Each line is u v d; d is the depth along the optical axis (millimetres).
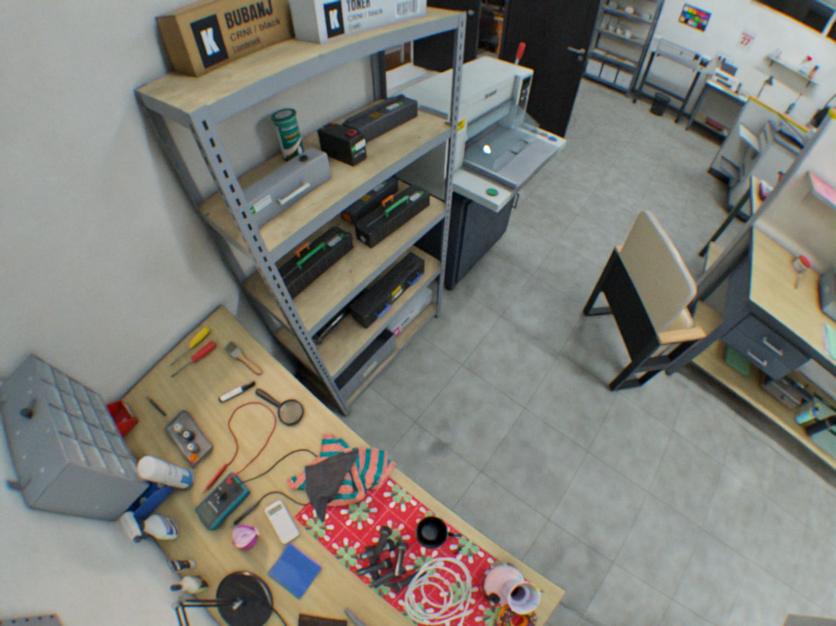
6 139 446
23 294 631
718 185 3319
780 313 1270
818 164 1134
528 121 3675
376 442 1869
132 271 903
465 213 1826
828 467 1567
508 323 2278
